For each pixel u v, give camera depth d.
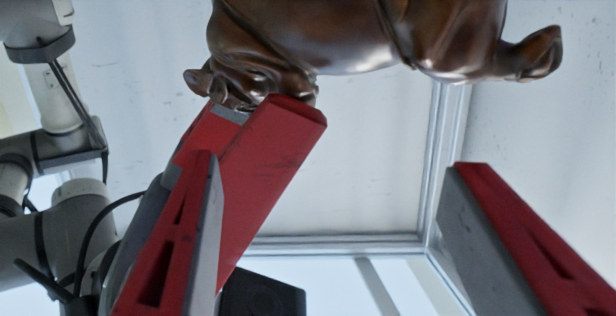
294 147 0.089
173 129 0.881
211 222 0.062
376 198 0.856
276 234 0.953
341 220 0.901
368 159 0.824
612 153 0.466
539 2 0.534
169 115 0.868
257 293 0.209
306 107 0.086
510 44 0.068
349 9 0.071
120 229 1.037
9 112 3.309
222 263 0.112
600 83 0.470
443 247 0.826
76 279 0.231
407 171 0.820
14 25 0.421
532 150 0.585
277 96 0.088
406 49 0.072
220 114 0.165
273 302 0.205
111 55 0.831
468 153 0.725
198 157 0.071
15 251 0.324
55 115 0.497
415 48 0.070
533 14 0.545
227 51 0.094
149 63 0.816
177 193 0.063
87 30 0.815
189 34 0.782
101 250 0.314
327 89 0.776
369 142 0.807
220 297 0.212
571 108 0.517
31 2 0.409
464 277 0.053
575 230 0.528
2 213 0.380
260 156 0.094
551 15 0.521
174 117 0.866
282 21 0.080
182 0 0.754
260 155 0.094
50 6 0.415
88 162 0.538
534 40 0.063
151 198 0.207
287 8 0.078
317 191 0.885
